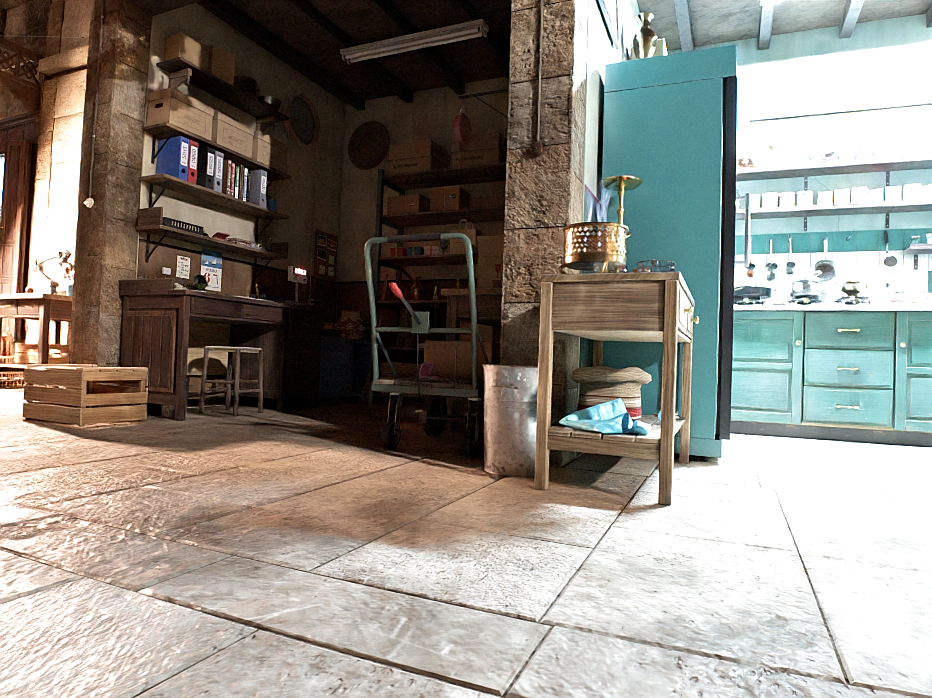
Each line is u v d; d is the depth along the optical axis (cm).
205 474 208.4
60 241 590.6
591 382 234.6
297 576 116.4
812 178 434.3
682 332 220.8
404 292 570.3
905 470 267.1
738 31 445.1
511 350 260.9
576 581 119.3
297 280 526.8
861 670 85.5
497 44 473.2
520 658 87.3
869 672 84.9
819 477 244.0
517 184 262.1
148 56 398.1
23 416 326.8
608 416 215.7
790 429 388.0
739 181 454.5
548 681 81.1
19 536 131.7
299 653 86.2
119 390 351.9
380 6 415.8
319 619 97.8
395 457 259.8
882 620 103.2
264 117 487.5
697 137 278.9
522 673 83.4
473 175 519.6
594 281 200.0
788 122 441.8
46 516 148.7
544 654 88.7
